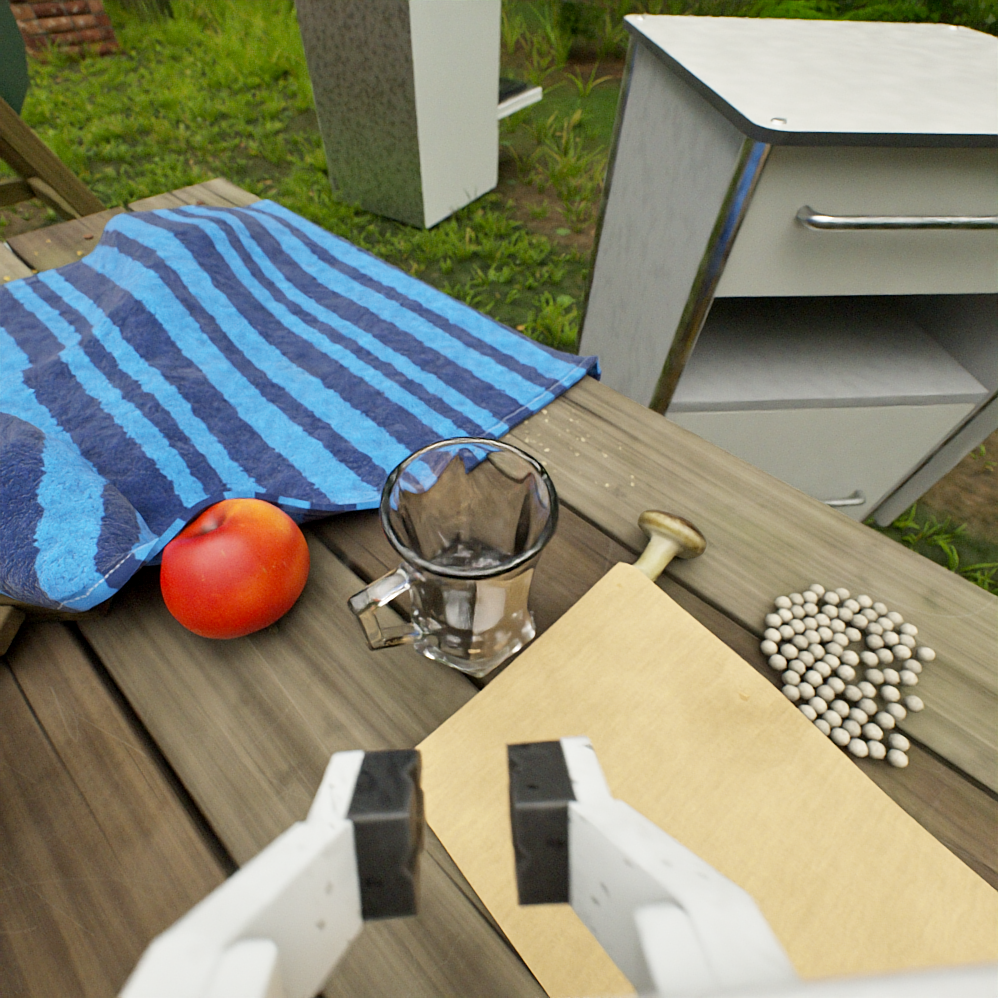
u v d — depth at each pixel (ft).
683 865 0.200
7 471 0.771
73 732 0.744
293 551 0.789
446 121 6.431
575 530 0.999
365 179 6.954
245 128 9.323
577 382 1.288
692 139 1.605
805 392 1.982
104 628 0.843
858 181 1.345
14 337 1.296
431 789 0.702
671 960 0.165
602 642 0.831
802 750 0.732
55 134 8.894
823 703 0.773
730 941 0.171
